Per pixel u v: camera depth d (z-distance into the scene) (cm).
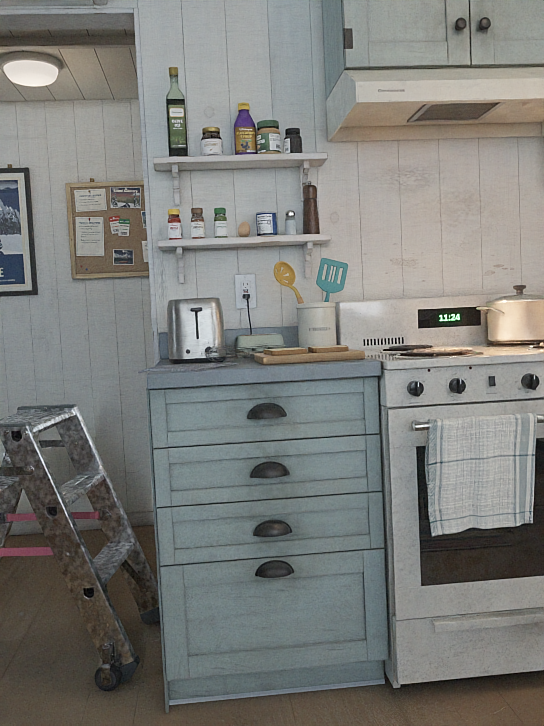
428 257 244.0
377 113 222.9
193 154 234.2
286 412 184.2
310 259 235.6
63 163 346.0
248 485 183.9
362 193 240.4
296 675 194.8
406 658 185.0
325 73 235.0
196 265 236.5
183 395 180.6
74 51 282.7
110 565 219.3
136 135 348.5
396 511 181.5
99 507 241.3
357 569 187.9
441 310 238.1
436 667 185.9
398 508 181.5
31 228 344.4
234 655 186.1
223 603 185.7
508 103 218.9
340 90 213.4
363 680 196.7
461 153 242.8
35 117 343.4
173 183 229.5
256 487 183.9
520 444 177.0
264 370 178.4
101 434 355.8
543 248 247.7
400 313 237.0
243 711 186.8
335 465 186.4
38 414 233.3
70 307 350.5
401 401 180.2
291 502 185.0
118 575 291.3
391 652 188.9
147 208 233.7
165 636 184.0
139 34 230.1
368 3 205.6
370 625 189.1
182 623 184.2
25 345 349.5
